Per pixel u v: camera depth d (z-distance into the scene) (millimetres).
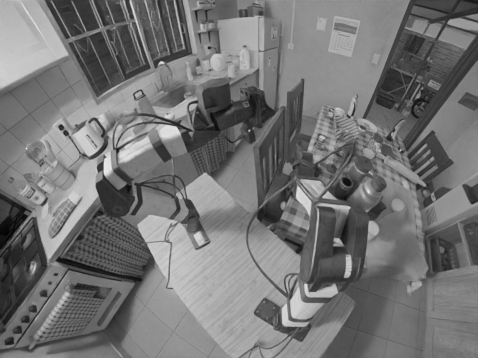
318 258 193
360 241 188
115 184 275
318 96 1980
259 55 1451
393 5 710
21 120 431
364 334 744
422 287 822
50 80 489
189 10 1019
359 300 917
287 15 1323
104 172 251
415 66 2566
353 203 475
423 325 640
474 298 395
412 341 600
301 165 448
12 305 271
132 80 997
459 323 406
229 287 489
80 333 525
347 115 1086
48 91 504
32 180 443
